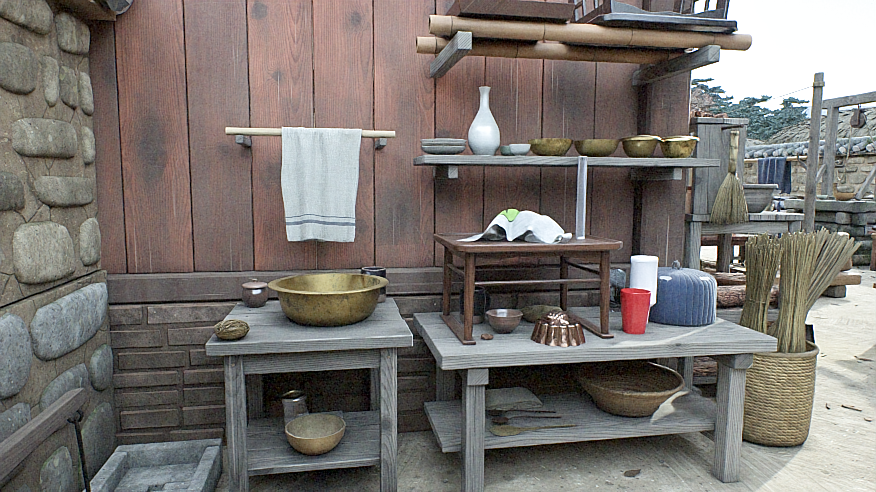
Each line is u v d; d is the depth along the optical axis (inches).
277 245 77.65
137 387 73.69
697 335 66.66
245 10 73.79
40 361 54.54
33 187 54.90
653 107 82.82
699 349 63.80
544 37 64.56
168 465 67.37
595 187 85.23
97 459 65.65
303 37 75.37
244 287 70.54
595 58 75.64
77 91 63.86
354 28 76.43
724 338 65.42
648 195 84.18
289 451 64.30
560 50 74.32
